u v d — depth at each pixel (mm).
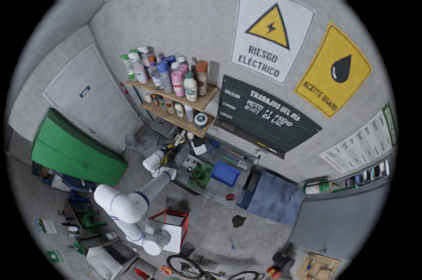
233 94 625
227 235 1403
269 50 318
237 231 1426
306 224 1004
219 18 296
